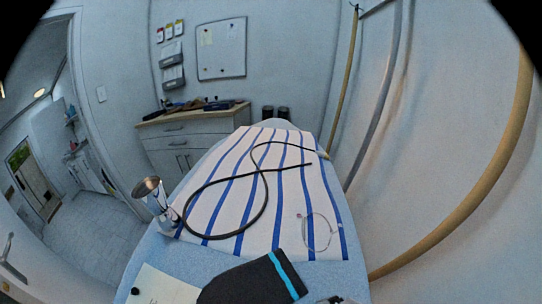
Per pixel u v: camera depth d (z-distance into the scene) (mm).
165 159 953
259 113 1048
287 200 243
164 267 144
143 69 600
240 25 517
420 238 198
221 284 137
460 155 105
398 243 262
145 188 152
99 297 265
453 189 126
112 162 643
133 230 1042
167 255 157
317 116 1013
